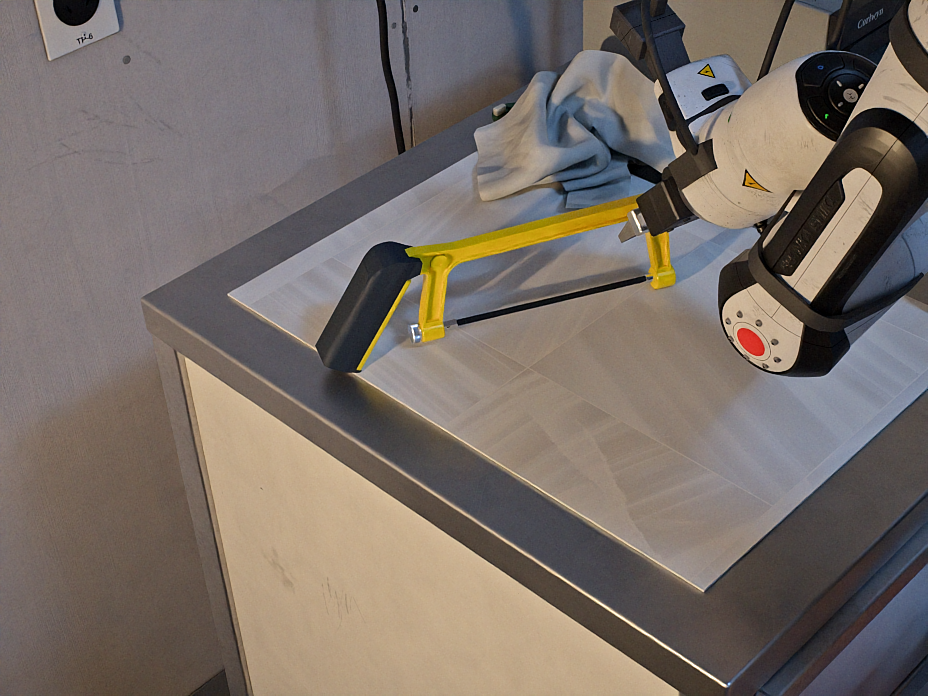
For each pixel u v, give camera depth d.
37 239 1.639
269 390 1.267
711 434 1.185
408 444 1.194
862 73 0.988
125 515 1.918
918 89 0.836
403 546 1.255
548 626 1.147
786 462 1.156
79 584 1.910
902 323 1.285
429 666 1.329
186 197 1.770
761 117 1.009
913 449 1.165
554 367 1.259
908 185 0.853
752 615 1.040
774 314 0.985
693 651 1.018
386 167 1.525
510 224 1.430
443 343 1.291
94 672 2.000
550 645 1.159
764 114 1.006
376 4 1.865
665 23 1.162
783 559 1.080
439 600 1.255
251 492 1.425
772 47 1.099
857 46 1.351
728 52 1.423
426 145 1.556
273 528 1.428
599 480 1.149
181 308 1.351
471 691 1.294
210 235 1.823
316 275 1.378
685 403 1.215
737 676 1.000
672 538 1.098
